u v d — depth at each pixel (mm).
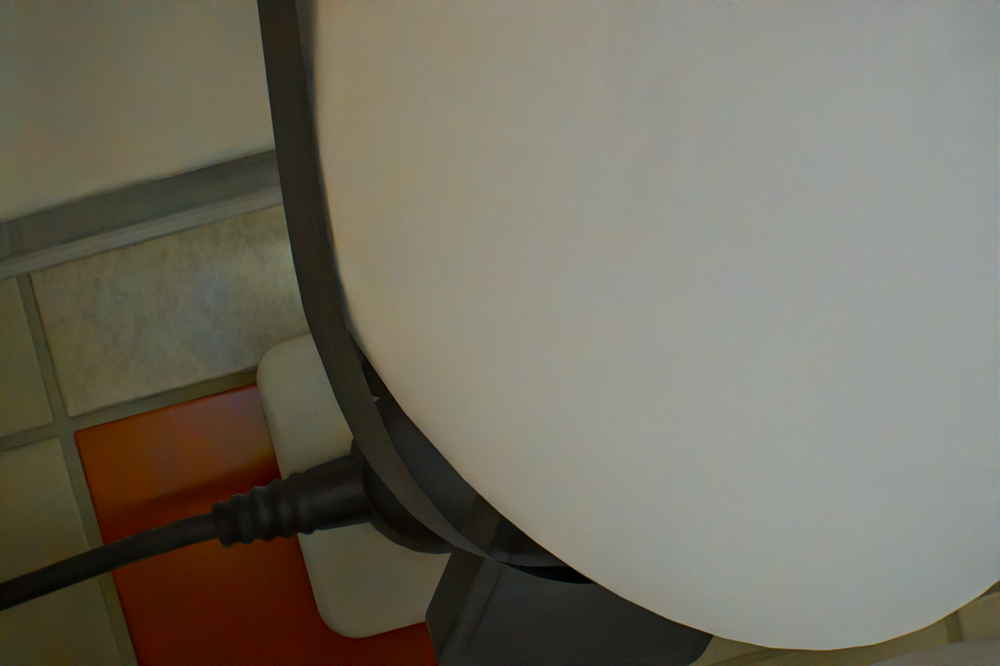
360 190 107
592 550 104
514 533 125
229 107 313
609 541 103
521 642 134
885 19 81
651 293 93
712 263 91
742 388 93
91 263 484
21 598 432
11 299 483
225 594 488
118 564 433
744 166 87
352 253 110
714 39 86
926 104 82
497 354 101
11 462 485
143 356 486
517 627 132
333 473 433
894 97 82
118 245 387
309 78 112
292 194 116
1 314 483
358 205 108
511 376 101
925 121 83
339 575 452
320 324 117
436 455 428
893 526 97
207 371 487
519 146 95
